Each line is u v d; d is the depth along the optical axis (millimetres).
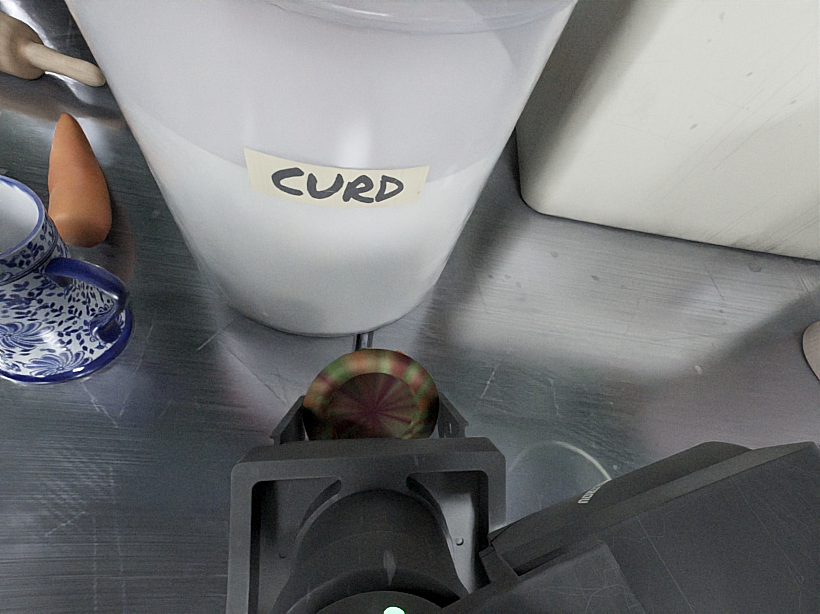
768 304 455
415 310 366
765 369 411
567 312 398
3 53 372
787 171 397
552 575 58
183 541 256
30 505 253
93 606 238
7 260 204
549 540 82
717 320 430
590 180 411
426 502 164
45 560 243
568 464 326
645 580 70
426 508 163
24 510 252
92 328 272
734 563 71
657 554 71
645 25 303
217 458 280
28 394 279
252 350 319
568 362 371
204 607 245
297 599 109
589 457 332
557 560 61
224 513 266
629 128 363
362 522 138
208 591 248
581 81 356
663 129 363
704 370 397
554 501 310
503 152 495
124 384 291
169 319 319
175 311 322
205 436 285
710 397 383
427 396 246
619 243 458
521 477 314
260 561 171
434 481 178
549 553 72
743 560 71
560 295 407
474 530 180
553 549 73
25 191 220
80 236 312
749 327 434
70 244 315
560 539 79
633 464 337
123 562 248
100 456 269
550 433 335
